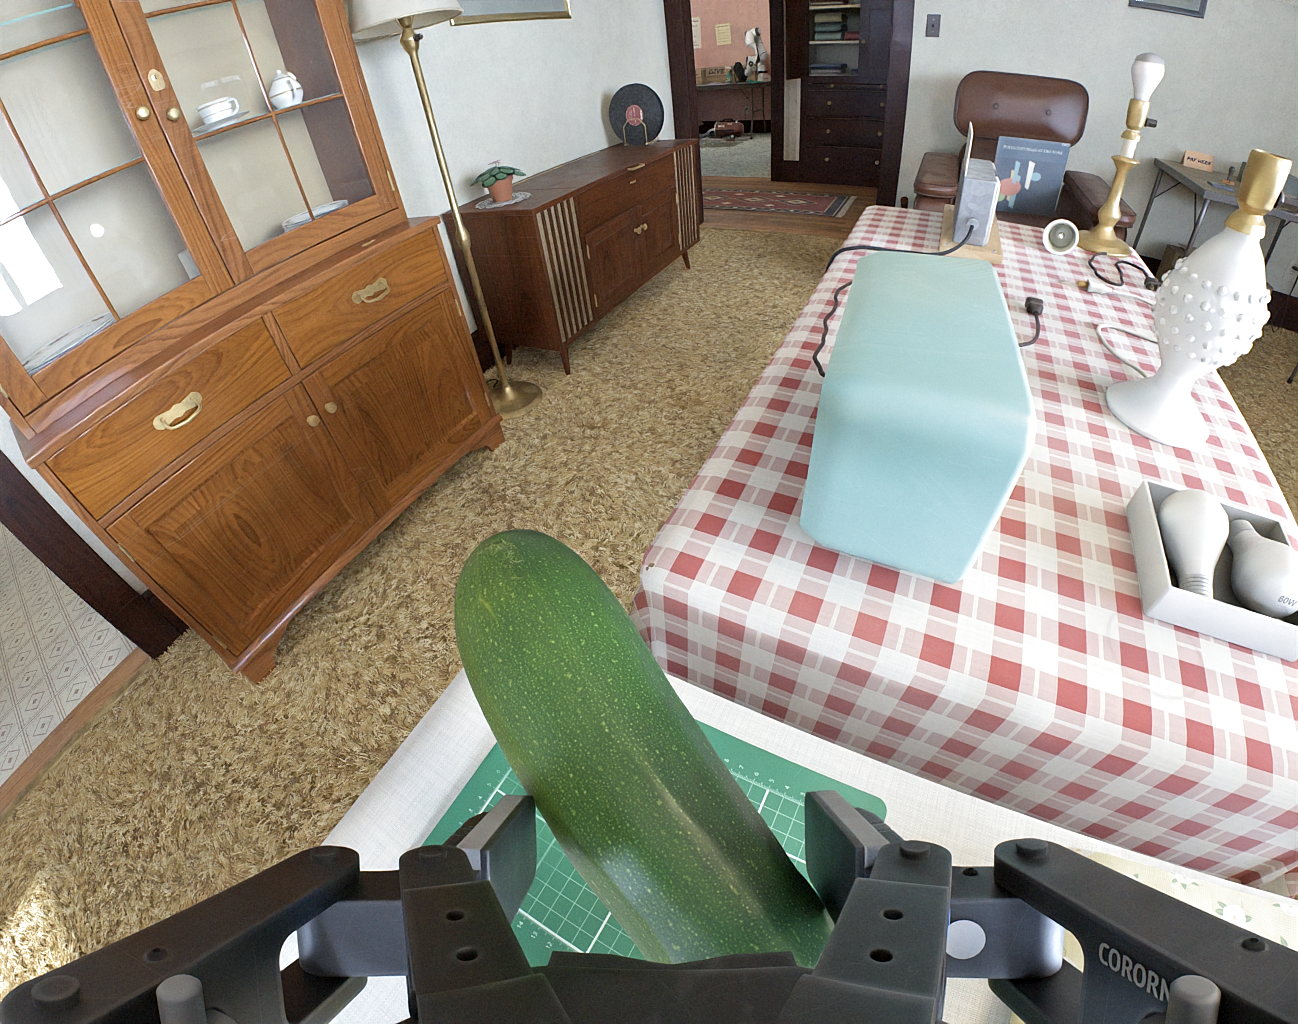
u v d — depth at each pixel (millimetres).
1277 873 224
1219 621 276
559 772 113
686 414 1854
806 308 746
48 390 768
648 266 2394
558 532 1517
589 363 2228
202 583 1072
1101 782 287
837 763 295
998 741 323
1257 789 212
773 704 449
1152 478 406
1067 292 702
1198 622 287
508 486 1705
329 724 1160
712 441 1725
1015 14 1778
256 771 1074
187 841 959
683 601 421
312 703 1200
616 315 2556
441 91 1658
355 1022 218
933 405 281
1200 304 353
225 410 1021
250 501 1129
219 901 58
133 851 931
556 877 269
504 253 1818
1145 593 319
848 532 365
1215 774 228
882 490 327
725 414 1817
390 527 1641
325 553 1351
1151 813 275
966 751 350
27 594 1665
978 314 343
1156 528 326
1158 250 2041
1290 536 322
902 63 2201
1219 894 159
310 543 1304
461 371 1612
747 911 87
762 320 2318
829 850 95
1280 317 1781
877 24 3093
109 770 1092
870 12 3058
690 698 343
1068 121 1725
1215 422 443
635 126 2363
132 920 816
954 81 2138
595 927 248
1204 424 425
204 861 922
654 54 2659
